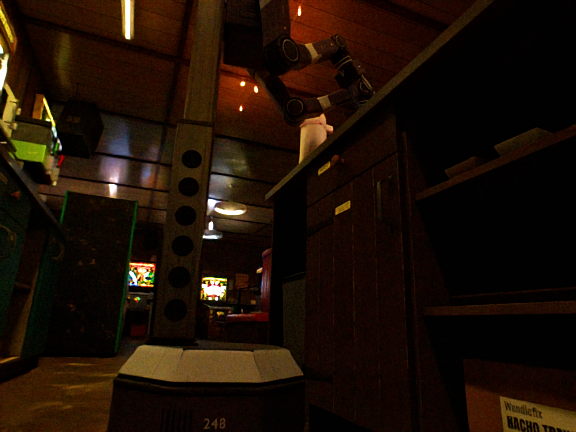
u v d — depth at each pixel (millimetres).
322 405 1082
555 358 927
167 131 4972
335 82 3852
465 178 745
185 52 3499
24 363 2357
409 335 798
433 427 754
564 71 831
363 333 942
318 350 1151
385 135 961
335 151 1213
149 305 8285
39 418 1229
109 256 3501
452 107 981
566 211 902
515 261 955
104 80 3950
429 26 3061
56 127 3890
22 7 3057
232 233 10309
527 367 631
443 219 897
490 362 694
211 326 8509
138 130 4970
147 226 9805
